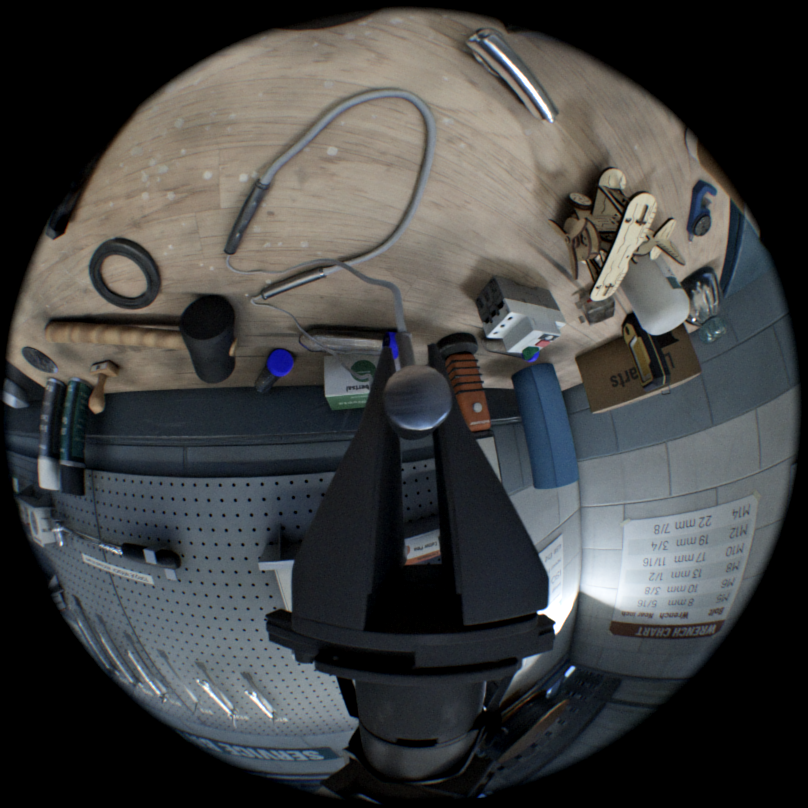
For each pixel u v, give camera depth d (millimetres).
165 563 162
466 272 189
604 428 642
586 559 619
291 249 135
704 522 196
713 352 217
